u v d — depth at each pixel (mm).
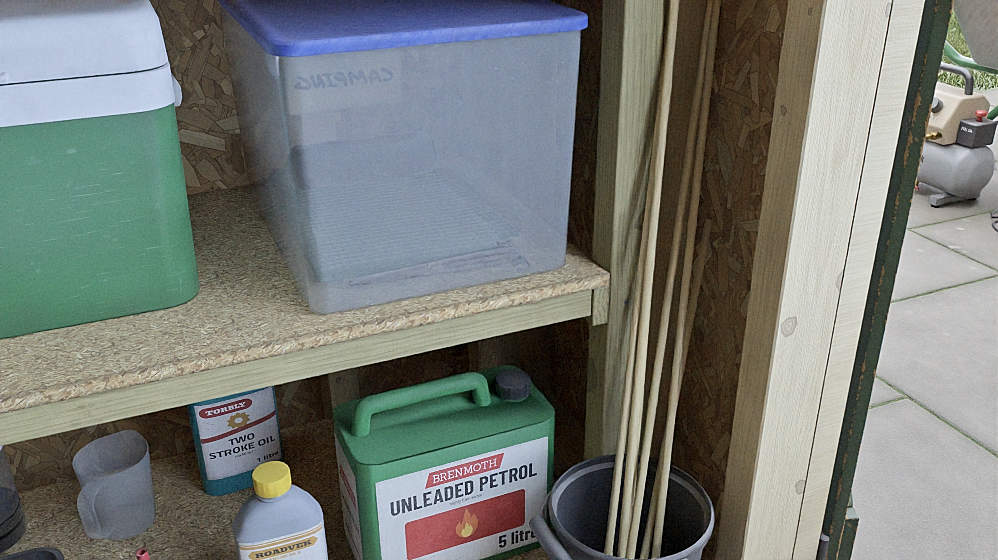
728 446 1130
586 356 1464
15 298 839
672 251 993
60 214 823
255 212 1137
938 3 791
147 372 806
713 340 1117
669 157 1054
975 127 2410
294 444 1363
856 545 1332
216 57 1212
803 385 930
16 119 773
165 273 886
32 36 755
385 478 1011
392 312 896
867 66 789
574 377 1522
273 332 861
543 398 1114
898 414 1632
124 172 829
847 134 812
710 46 962
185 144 1242
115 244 854
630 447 996
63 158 803
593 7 1240
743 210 1015
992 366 1778
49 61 767
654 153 912
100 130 806
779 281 862
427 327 912
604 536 1099
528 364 1584
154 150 833
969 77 2436
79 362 814
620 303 996
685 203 988
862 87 796
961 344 1855
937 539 1343
